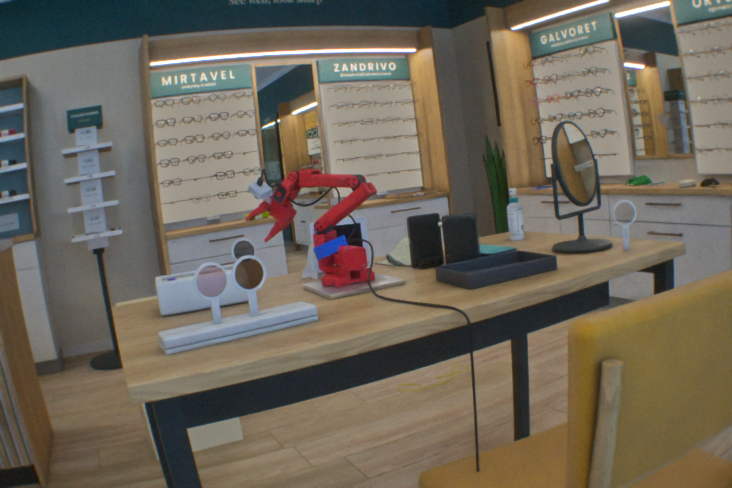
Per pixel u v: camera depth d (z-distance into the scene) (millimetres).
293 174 1221
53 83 3481
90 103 3627
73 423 2439
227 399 971
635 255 1158
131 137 3791
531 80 4047
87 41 3564
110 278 3788
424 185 4791
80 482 1846
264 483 1857
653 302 555
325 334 870
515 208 1574
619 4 3221
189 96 3898
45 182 3521
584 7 3332
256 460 2040
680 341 564
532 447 979
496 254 1330
